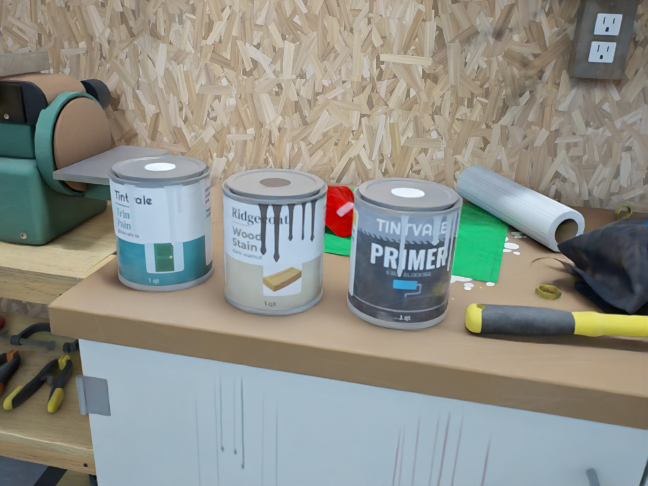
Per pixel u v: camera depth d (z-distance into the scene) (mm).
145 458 668
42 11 1075
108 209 1102
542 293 643
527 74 938
